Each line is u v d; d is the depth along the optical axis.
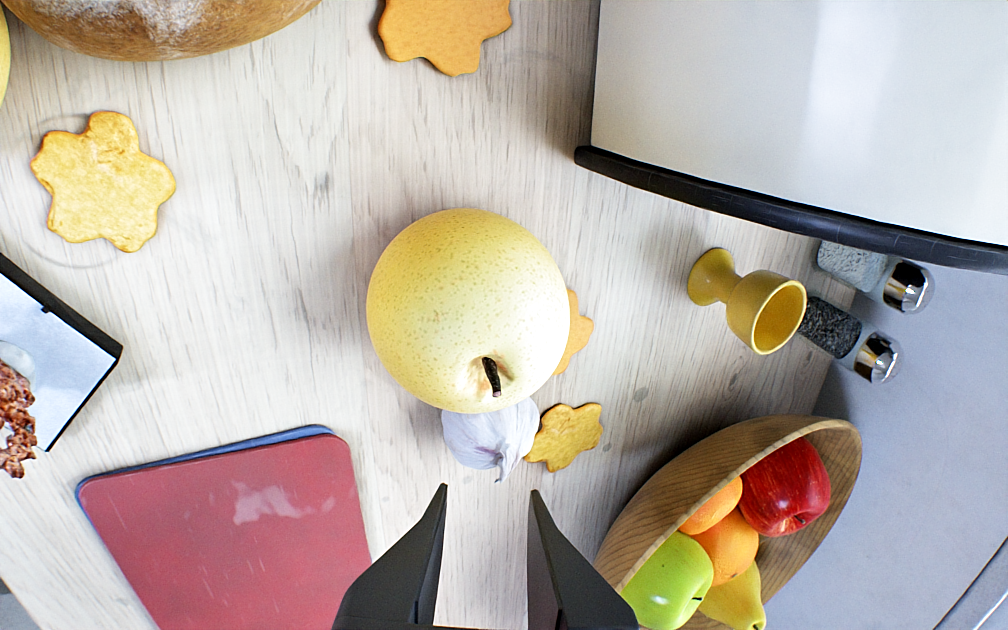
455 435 0.273
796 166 0.177
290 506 0.276
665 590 0.333
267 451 0.255
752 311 0.279
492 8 0.206
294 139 0.205
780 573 0.467
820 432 0.386
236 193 0.205
